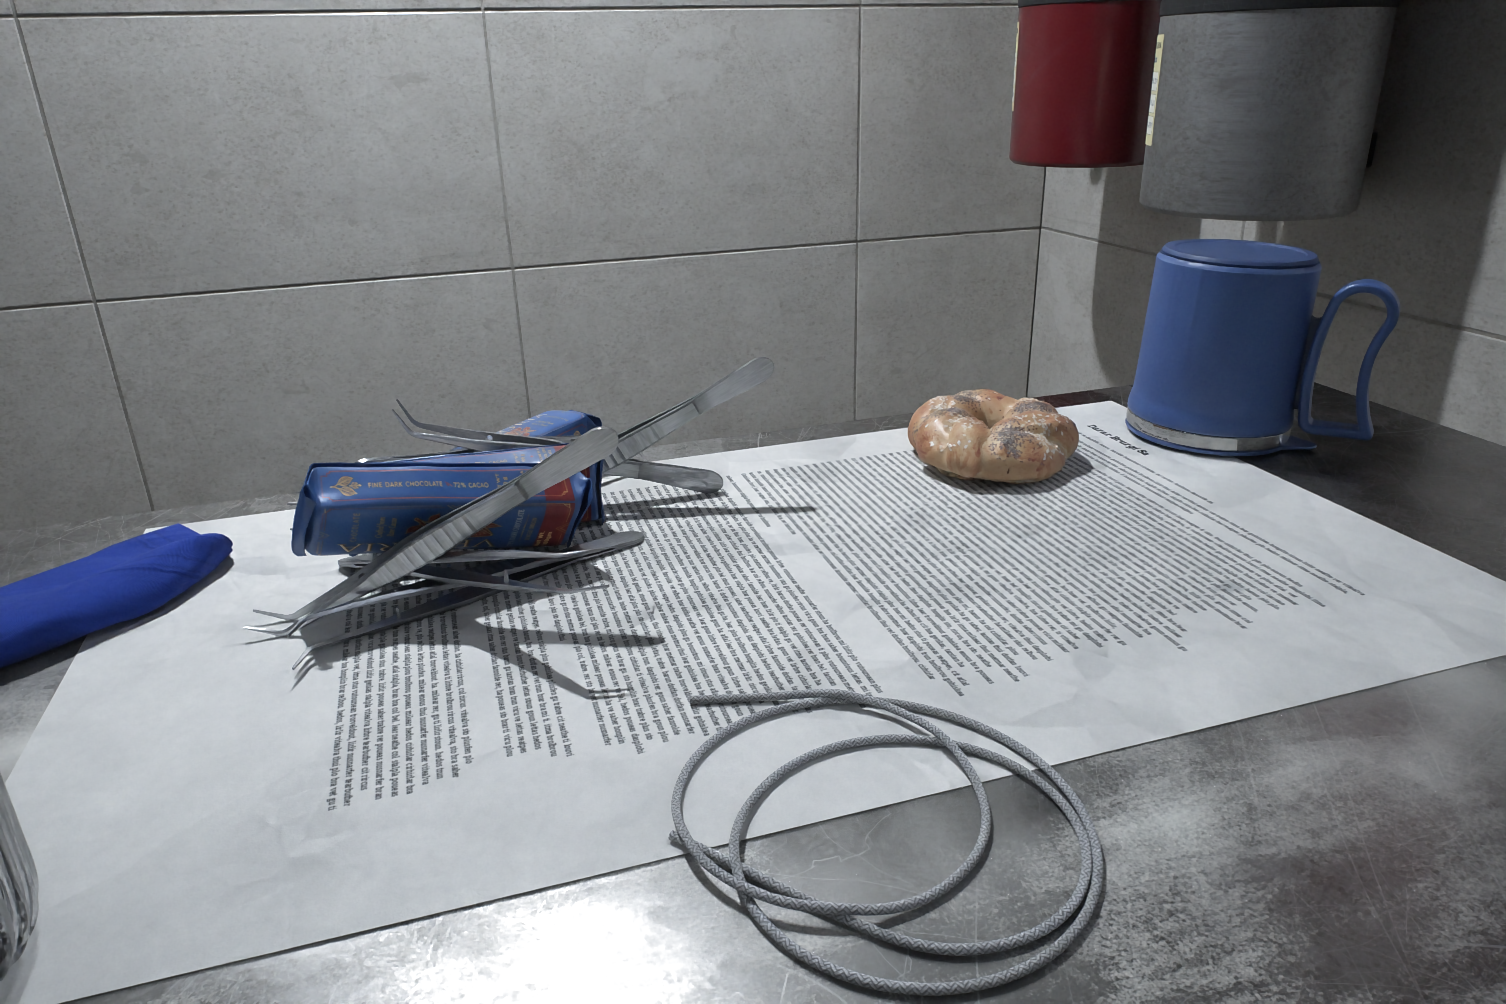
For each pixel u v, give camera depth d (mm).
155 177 1094
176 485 1216
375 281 1200
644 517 490
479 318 1252
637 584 427
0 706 356
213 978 246
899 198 1360
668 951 250
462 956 250
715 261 1316
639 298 1303
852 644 379
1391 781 302
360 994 241
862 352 1428
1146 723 330
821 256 1357
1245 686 347
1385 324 511
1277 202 837
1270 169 829
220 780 314
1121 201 1267
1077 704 340
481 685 359
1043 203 1426
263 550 467
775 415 1423
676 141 1245
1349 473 522
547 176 1215
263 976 246
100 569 448
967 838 284
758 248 1328
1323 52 792
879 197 1351
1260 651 367
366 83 1122
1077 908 260
